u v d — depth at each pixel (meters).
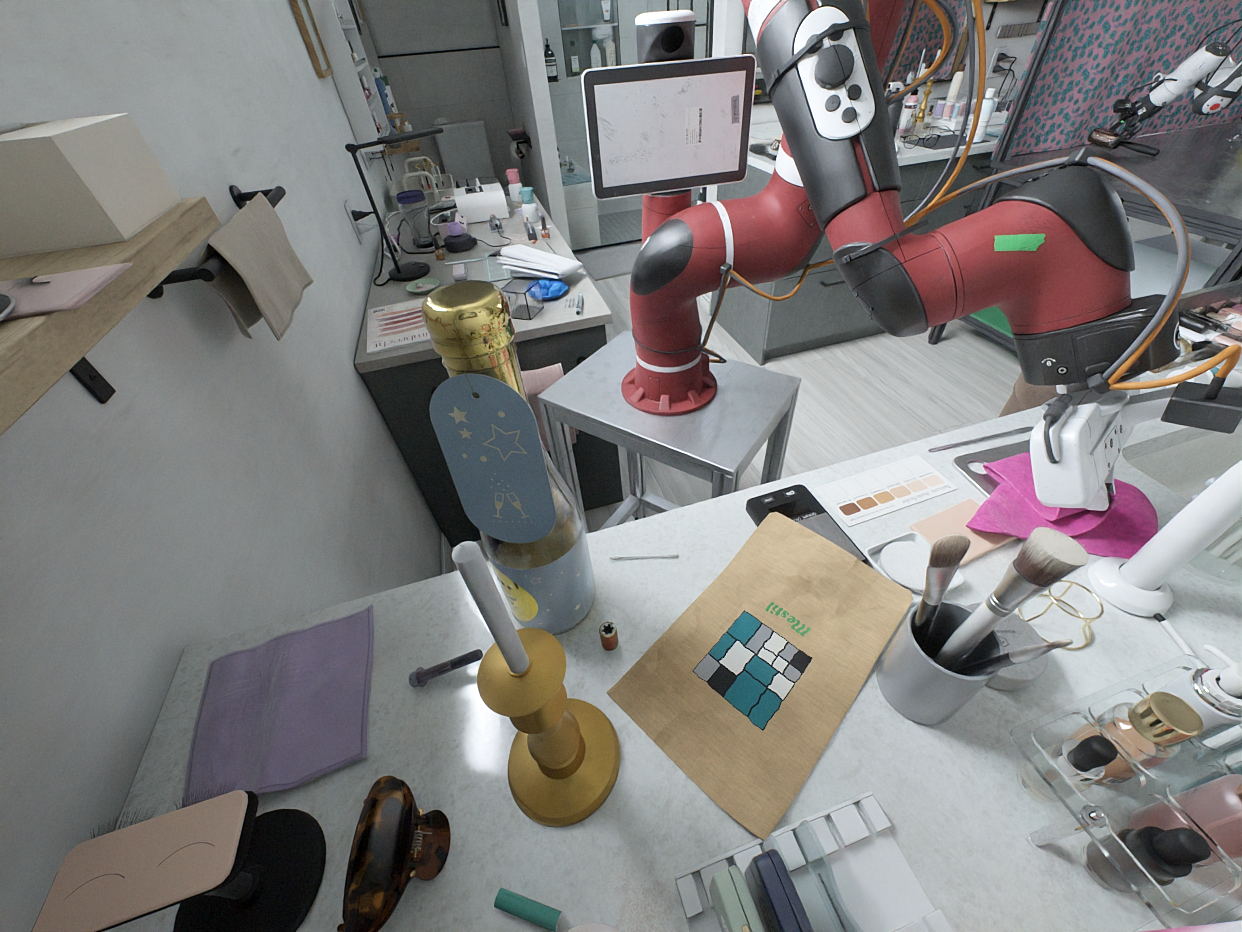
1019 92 1.827
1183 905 0.304
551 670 0.273
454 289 0.278
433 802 0.367
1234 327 1.235
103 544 0.417
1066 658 0.418
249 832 0.276
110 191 0.352
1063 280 0.410
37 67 0.478
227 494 0.596
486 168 3.849
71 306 0.266
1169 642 0.423
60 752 0.344
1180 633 0.429
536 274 1.427
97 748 0.370
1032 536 0.301
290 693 0.425
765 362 2.468
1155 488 0.550
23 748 0.323
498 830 0.352
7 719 0.319
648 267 0.786
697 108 0.720
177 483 0.520
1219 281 1.460
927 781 0.359
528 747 0.344
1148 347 0.398
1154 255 2.150
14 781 0.314
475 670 0.440
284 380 0.818
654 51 0.667
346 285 1.303
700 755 0.379
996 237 0.410
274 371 0.792
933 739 0.379
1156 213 1.551
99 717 0.377
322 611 0.494
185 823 0.277
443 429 0.307
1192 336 1.238
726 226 0.743
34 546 0.362
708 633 0.452
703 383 1.045
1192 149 1.930
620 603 0.481
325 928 0.319
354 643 0.465
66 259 0.332
